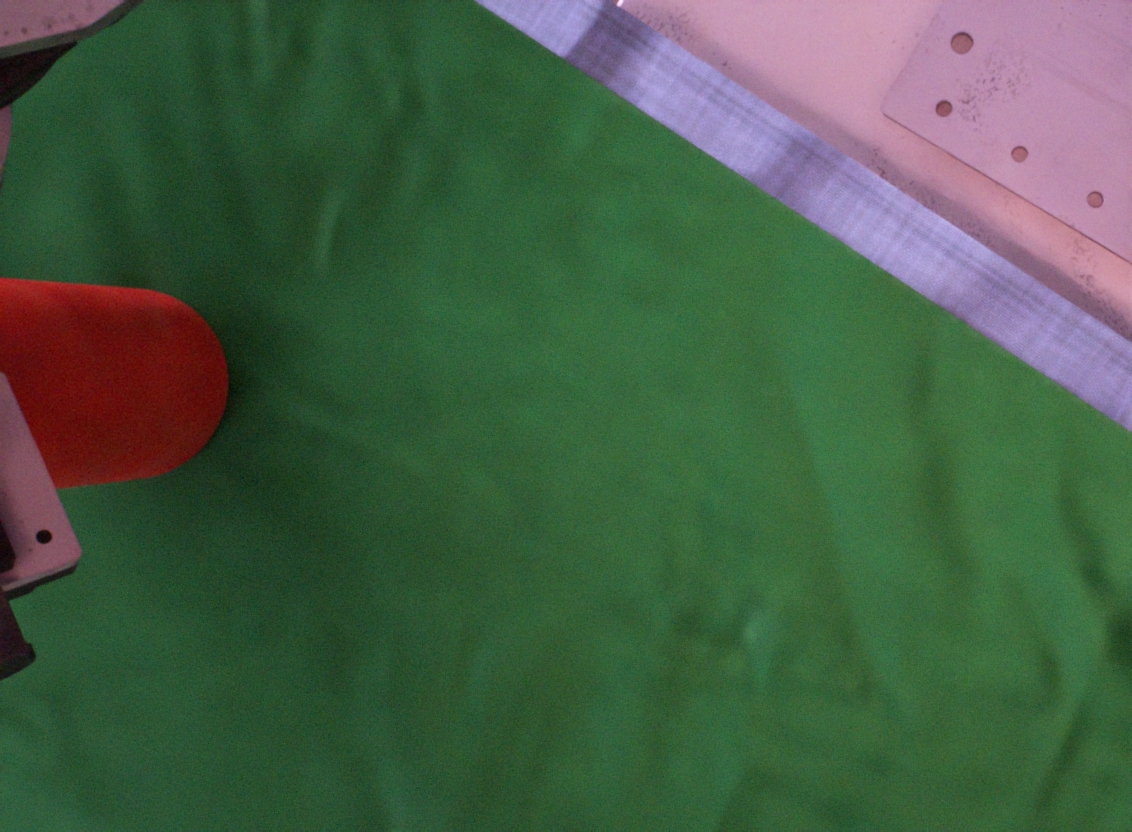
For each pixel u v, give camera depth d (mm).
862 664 666
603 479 668
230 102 673
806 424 669
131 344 602
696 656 666
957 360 671
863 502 668
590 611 666
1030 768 665
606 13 676
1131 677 666
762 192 673
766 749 665
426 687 665
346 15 675
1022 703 666
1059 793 664
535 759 664
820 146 674
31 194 672
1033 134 906
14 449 458
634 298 671
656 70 675
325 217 672
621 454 669
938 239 673
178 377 629
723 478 669
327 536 667
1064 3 909
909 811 664
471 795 663
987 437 670
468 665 665
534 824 663
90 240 671
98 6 338
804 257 672
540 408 669
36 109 673
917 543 668
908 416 670
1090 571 668
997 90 907
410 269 671
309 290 671
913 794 664
